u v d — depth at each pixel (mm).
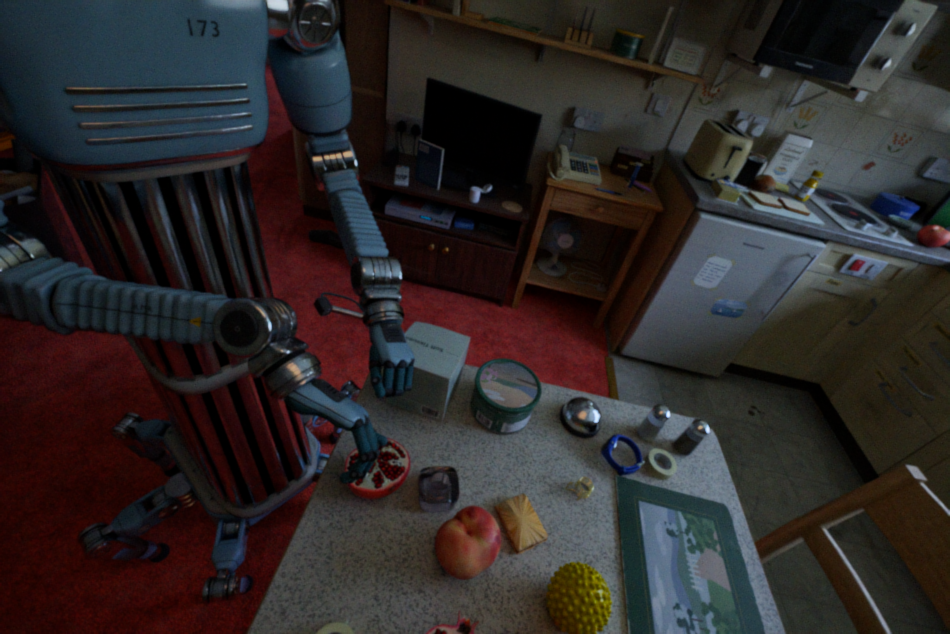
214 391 814
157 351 737
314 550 587
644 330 2009
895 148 1933
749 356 2063
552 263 2283
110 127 479
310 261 2273
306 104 695
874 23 1383
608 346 2218
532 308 2342
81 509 1207
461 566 549
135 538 1059
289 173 2980
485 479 717
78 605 1052
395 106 2109
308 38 615
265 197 2676
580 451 798
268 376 466
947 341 1595
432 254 2118
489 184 1936
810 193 1800
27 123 451
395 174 1965
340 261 2324
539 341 2144
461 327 2109
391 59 1980
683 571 660
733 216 1675
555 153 1947
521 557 634
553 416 848
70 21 413
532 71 1937
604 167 2097
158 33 466
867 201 2042
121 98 472
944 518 710
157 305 467
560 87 1963
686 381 2129
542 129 2089
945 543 703
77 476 1269
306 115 716
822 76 1490
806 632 1337
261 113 601
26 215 1426
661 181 2049
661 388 2055
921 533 734
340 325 1956
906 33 1364
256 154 3103
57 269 483
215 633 1062
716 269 1759
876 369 1836
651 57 1708
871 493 801
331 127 751
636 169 1779
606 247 2446
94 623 1033
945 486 1495
